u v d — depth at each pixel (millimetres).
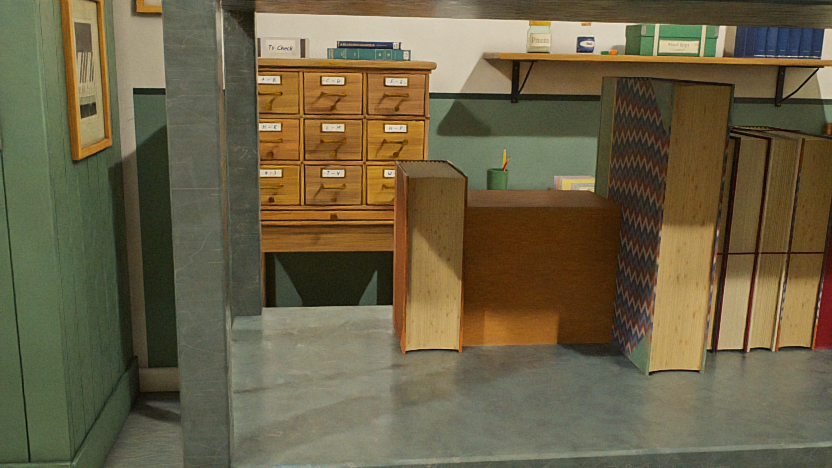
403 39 2679
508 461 633
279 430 668
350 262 2827
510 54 2475
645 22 930
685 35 2561
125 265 2668
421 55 2698
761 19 806
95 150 2236
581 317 880
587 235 859
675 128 751
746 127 963
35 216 1923
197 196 555
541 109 2790
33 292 1963
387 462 622
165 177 2682
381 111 2255
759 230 841
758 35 2593
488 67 2735
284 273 2806
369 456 628
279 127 2228
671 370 815
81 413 2158
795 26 948
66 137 2043
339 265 2825
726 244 840
